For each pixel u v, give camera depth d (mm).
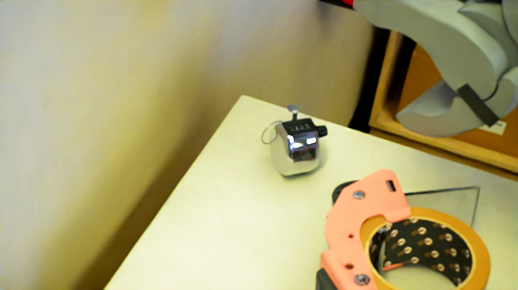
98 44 563
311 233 647
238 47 895
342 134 747
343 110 1893
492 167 2061
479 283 532
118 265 748
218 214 655
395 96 2145
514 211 686
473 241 563
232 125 744
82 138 587
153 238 629
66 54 523
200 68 793
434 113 506
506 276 628
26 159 517
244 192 677
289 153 666
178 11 688
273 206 667
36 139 521
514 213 684
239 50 903
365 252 557
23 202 532
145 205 767
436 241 590
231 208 661
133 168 705
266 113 762
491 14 438
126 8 587
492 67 439
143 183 742
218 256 620
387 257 606
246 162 706
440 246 591
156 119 721
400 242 599
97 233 674
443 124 499
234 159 708
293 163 669
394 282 614
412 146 2122
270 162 709
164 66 698
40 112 515
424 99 532
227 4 809
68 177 585
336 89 1684
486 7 444
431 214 586
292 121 676
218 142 724
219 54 837
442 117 495
